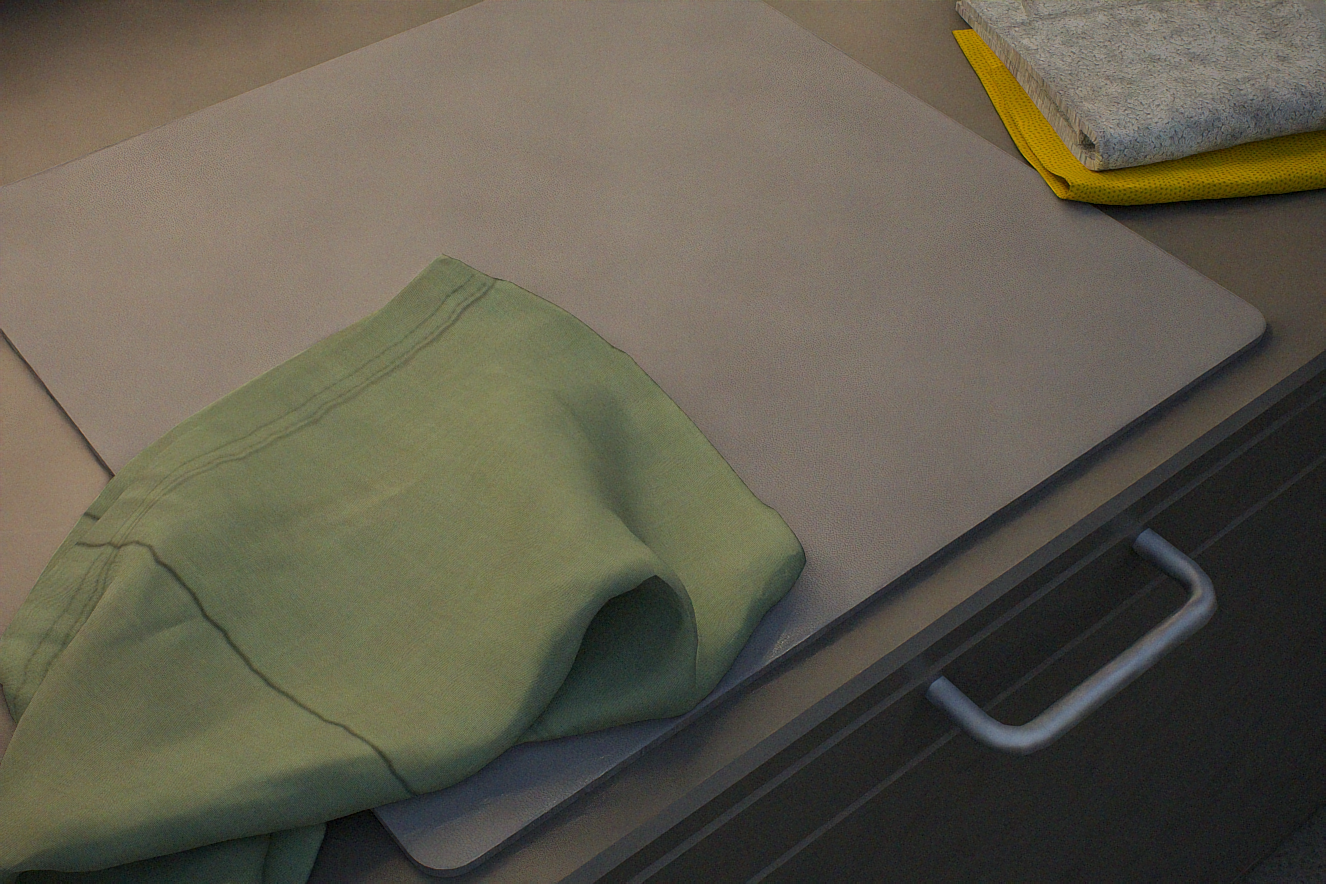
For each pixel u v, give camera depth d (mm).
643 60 695
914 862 596
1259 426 564
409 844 427
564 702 447
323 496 509
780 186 633
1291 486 629
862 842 547
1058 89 654
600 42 705
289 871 423
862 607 489
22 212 617
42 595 485
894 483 521
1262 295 595
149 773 414
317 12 728
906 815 560
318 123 660
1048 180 633
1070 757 648
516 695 437
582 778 442
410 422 534
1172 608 621
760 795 468
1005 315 579
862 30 722
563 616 435
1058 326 576
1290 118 642
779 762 462
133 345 564
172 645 448
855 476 523
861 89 681
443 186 631
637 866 441
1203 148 639
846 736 484
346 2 735
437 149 648
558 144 651
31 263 595
